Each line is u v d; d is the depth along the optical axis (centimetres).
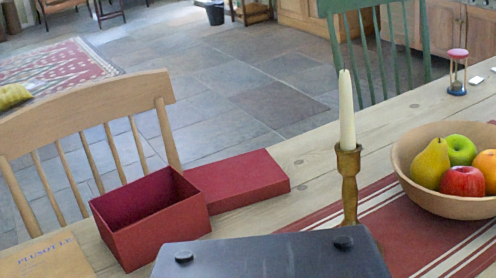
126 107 109.2
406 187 74.9
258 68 368.7
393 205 82.0
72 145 296.9
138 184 85.9
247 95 326.5
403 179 74.0
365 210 81.9
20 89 376.1
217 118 301.8
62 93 102.8
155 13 590.7
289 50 395.9
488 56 274.7
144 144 284.5
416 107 113.0
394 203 82.4
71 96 103.3
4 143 96.6
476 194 70.6
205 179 92.4
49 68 452.4
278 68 363.0
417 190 71.8
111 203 83.9
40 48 530.5
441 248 70.8
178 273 14.1
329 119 280.3
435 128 87.1
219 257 14.9
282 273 13.4
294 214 84.3
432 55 347.8
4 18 640.2
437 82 123.7
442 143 74.9
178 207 77.5
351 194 66.1
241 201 87.6
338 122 111.7
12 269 79.1
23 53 526.1
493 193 75.1
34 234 101.1
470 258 67.8
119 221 86.0
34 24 663.3
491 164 73.7
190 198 78.3
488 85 118.3
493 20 262.4
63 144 300.0
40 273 77.6
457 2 281.5
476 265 66.3
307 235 15.7
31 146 100.6
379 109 114.6
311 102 303.6
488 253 67.9
